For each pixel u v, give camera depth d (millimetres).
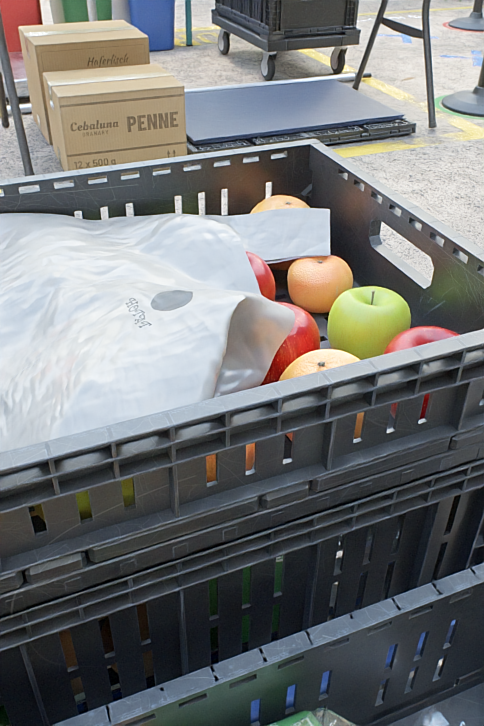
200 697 414
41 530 444
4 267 577
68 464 359
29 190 650
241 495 426
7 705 462
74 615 432
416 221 607
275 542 462
